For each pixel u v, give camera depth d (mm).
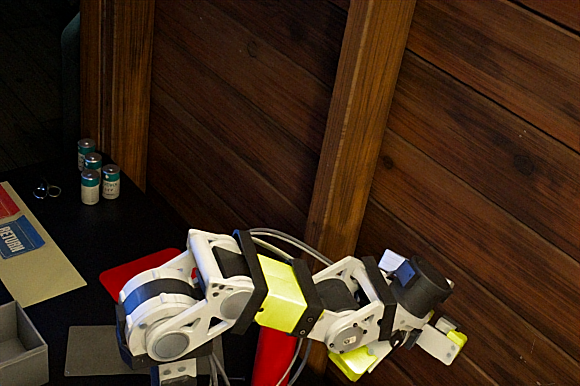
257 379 1166
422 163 1107
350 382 1385
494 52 960
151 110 1697
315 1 1191
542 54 909
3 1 3871
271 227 1452
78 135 2128
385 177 1174
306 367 1246
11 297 1274
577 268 950
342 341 842
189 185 1653
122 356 777
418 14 1039
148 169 1782
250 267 768
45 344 1107
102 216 1473
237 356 1243
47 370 1134
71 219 1453
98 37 1596
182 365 795
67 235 1416
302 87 1272
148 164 1776
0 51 3461
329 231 1194
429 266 908
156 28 1590
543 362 1030
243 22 1349
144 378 1181
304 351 1343
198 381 1192
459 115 1030
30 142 2936
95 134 1735
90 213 1475
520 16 918
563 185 934
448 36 1009
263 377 1155
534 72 923
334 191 1146
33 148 2908
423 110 1078
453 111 1037
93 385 1157
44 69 3391
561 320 989
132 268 1368
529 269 1008
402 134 1122
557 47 891
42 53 3504
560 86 901
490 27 955
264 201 1447
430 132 1078
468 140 1030
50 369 1169
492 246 1046
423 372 1225
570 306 973
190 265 802
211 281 726
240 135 1451
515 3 926
